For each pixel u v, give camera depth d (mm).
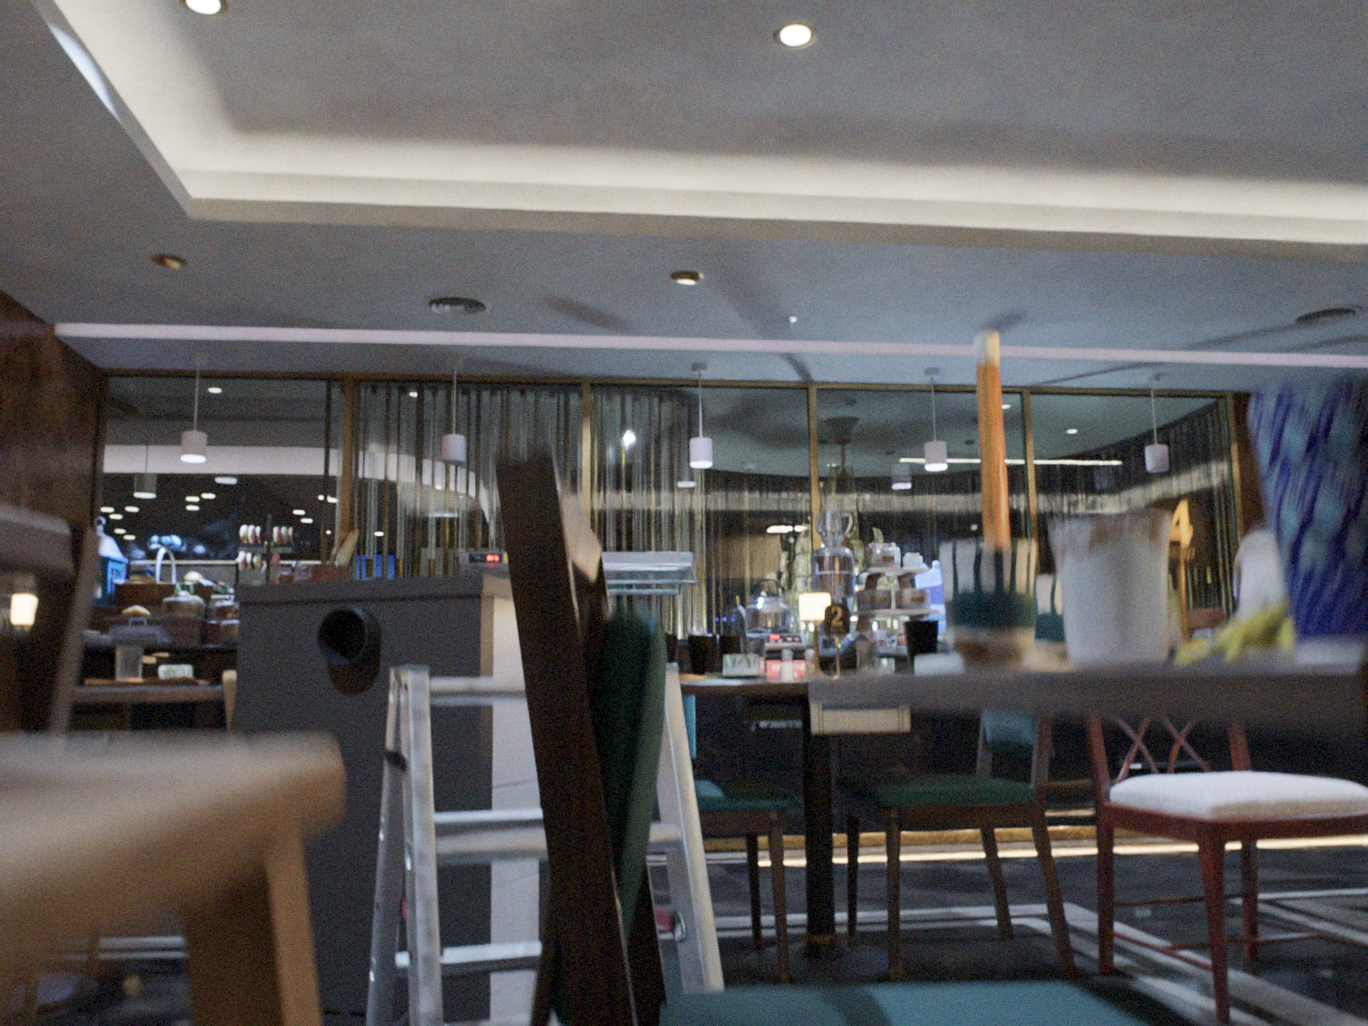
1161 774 5503
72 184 3848
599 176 4408
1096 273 4833
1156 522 766
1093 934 3395
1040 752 3022
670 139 4116
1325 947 3171
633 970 1004
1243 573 813
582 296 5042
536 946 2032
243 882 284
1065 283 4951
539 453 679
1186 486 7636
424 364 5955
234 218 4172
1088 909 3769
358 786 2373
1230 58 3611
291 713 2439
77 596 932
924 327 5544
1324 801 2605
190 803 215
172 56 3522
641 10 3323
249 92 3744
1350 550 523
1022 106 3907
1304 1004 2621
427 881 1558
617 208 4487
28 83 3202
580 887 644
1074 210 4735
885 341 5764
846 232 4464
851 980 2875
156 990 2885
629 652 690
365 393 6341
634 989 1002
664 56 3570
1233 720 505
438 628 2370
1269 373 6336
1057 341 5798
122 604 5447
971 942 3319
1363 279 4935
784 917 2871
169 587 5470
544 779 652
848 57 3588
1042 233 4569
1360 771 5634
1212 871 2534
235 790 246
